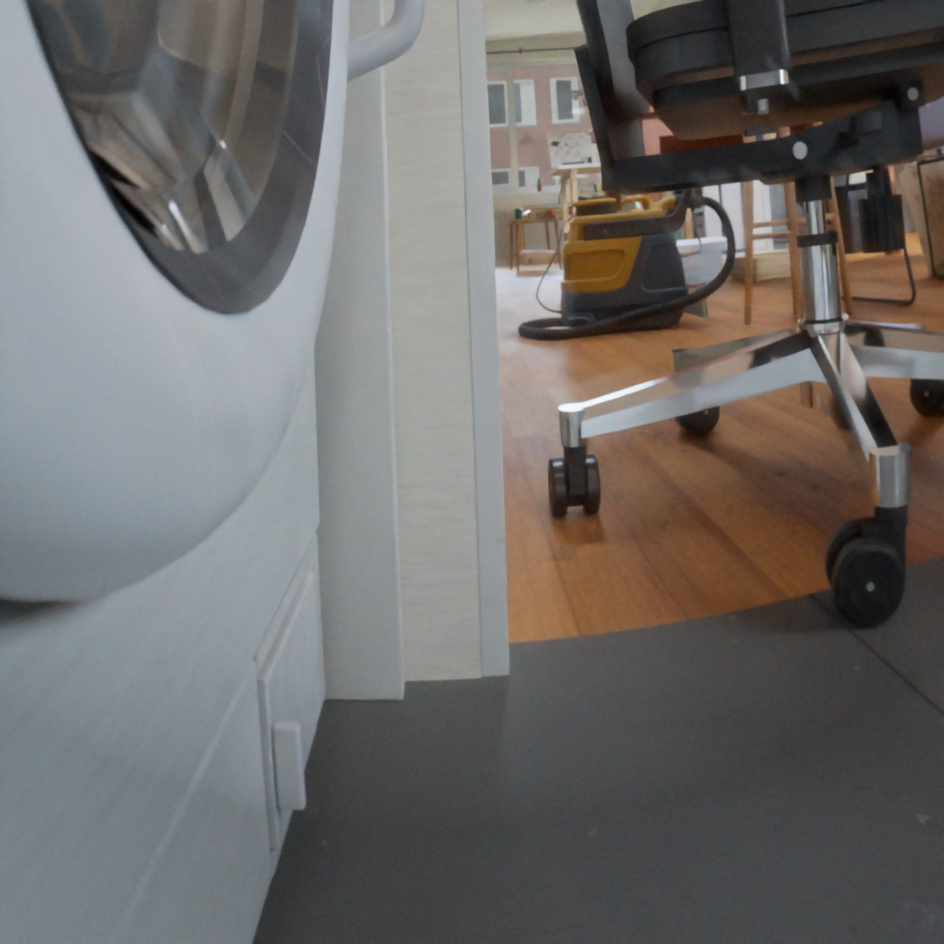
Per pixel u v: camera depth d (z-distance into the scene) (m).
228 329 0.173
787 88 0.641
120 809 0.145
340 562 0.470
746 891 0.246
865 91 0.775
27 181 0.081
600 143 0.820
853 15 0.637
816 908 0.225
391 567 0.469
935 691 0.350
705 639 0.486
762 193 6.089
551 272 6.728
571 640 0.516
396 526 0.479
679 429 1.103
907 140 0.750
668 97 0.765
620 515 0.776
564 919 0.250
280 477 0.354
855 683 0.385
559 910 0.256
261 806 0.261
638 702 0.421
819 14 0.652
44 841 0.111
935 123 2.189
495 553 0.494
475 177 0.554
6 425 0.076
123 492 0.104
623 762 0.361
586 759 0.369
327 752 0.388
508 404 1.420
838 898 0.227
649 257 2.318
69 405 0.089
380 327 0.505
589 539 0.718
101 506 0.098
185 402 0.127
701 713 0.396
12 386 0.077
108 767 0.144
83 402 0.092
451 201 0.550
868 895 0.222
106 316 0.099
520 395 1.497
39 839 0.110
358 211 0.522
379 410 0.493
